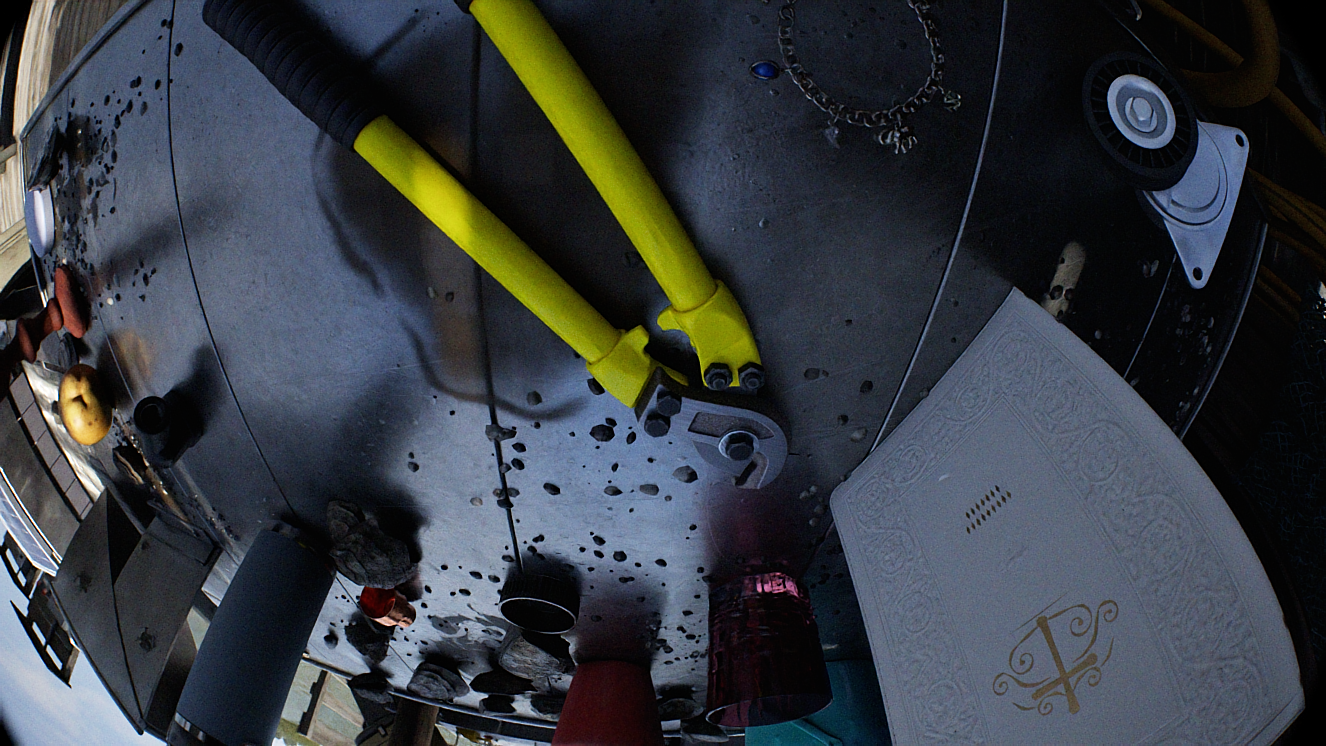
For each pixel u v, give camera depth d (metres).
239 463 0.259
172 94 0.108
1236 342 0.185
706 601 0.322
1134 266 0.156
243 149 0.136
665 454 0.234
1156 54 0.077
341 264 0.174
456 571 0.311
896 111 0.133
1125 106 0.090
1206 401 0.212
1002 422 0.159
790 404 0.215
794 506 0.258
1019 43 0.109
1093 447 0.113
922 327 0.189
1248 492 0.139
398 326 0.193
